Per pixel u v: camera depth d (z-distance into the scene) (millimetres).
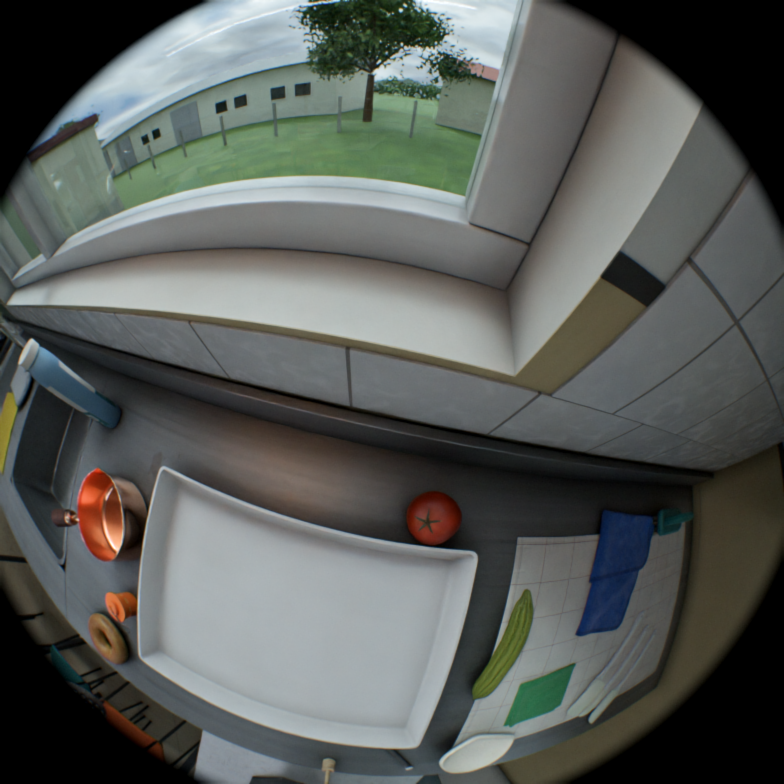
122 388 344
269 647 213
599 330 119
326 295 198
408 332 188
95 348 287
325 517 308
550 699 163
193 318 188
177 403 348
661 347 104
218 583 244
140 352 275
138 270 210
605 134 57
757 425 96
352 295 200
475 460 327
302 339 190
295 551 281
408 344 184
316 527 267
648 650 165
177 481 291
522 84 62
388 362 194
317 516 308
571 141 85
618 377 143
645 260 72
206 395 319
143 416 330
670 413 157
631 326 104
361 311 193
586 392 170
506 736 118
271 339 194
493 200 148
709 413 131
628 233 67
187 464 312
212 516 284
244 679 176
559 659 209
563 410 202
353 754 120
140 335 228
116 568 208
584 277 104
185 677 140
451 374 191
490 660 215
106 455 287
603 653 196
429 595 269
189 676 146
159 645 164
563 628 238
